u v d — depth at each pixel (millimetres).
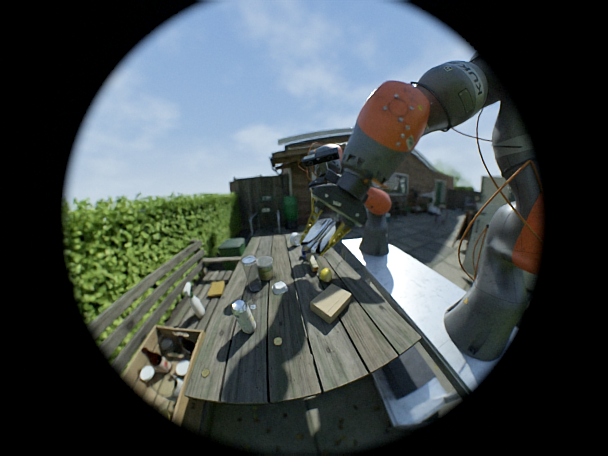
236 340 273
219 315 357
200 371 149
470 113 80
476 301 136
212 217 2139
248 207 3964
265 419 212
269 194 4030
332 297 416
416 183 5469
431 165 5289
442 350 139
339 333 306
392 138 138
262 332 315
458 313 177
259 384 157
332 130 3786
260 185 3902
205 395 97
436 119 135
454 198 6017
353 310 388
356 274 604
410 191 5453
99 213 284
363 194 203
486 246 158
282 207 4214
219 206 2459
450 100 89
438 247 1870
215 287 814
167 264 537
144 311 281
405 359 357
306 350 259
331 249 925
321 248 281
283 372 195
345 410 254
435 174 5839
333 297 416
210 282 900
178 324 446
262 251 937
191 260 795
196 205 1621
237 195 3670
